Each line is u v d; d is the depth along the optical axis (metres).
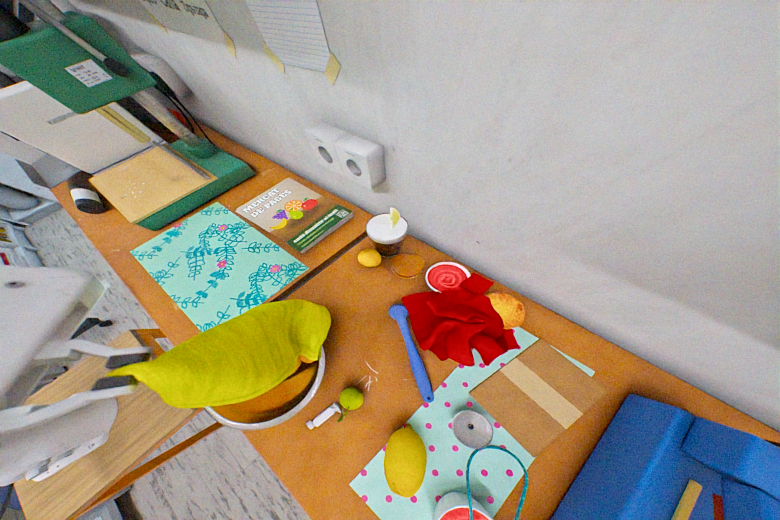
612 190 0.189
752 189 0.140
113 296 1.513
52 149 0.553
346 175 0.402
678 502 0.244
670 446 0.265
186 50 0.433
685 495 0.244
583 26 0.125
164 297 0.498
